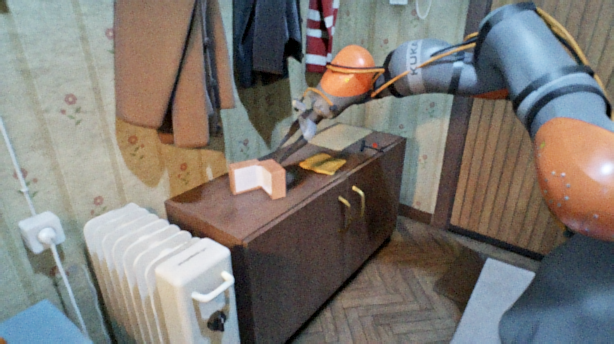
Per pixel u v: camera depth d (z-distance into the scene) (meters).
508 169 1.711
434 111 1.820
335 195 1.278
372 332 1.405
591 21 1.363
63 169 0.908
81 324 0.971
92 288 1.048
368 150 1.519
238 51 1.155
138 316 0.924
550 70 0.717
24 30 0.777
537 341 0.690
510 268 0.972
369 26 1.843
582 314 0.629
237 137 1.336
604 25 1.346
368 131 1.712
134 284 0.890
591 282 0.623
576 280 0.637
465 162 1.817
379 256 1.804
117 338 1.106
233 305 0.891
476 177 1.811
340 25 1.650
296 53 1.264
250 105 1.346
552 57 0.731
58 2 0.811
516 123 1.626
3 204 0.829
